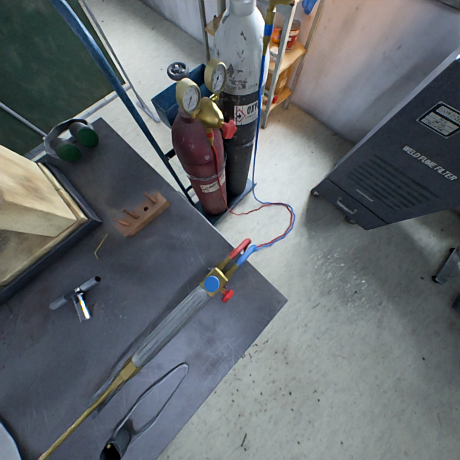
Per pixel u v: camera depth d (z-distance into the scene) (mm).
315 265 1186
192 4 1606
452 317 1084
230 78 462
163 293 347
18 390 307
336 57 1129
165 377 301
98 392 210
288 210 1301
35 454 282
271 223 1275
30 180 319
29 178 321
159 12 1980
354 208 1047
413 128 592
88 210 377
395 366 1018
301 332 1075
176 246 374
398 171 722
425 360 1024
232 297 343
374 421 950
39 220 292
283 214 1292
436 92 499
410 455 909
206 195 850
